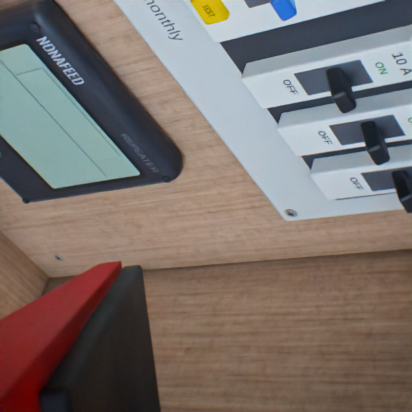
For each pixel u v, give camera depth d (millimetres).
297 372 419
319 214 414
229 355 449
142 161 415
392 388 386
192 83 373
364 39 322
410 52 311
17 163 450
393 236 427
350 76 328
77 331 67
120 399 70
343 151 376
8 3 386
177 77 373
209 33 334
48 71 386
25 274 557
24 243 548
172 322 487
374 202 395
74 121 407
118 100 394
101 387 64
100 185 442
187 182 446
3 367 55
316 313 437
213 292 486
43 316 67
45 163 441
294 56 339
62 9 378
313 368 416
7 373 54
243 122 381
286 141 368
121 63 393
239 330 457
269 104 354
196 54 359
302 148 368
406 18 312
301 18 315
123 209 483
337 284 443
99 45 389
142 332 83
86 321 70
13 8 384
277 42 340
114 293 77
